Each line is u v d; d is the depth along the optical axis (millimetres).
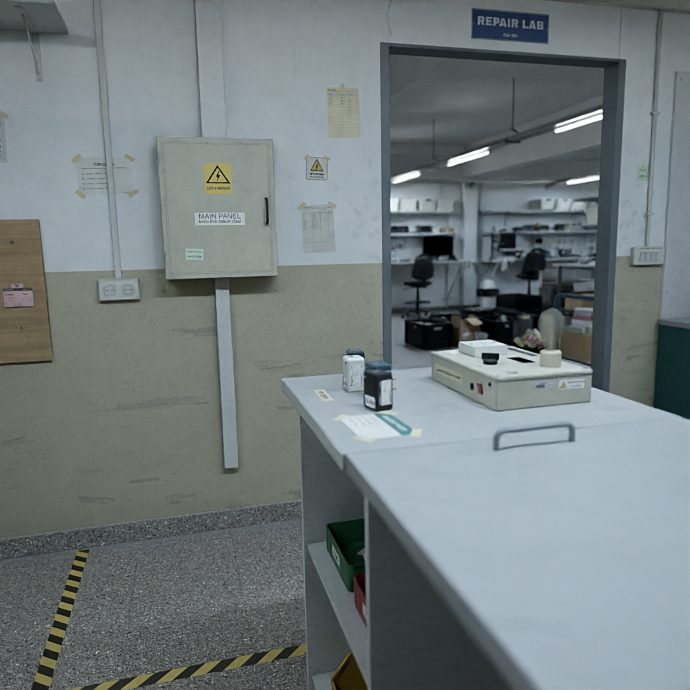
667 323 3190
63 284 2478
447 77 4566
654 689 448
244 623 2093
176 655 1935
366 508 1004
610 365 3238
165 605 2209
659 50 3010
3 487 2535
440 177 11539
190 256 2466
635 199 3128
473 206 11644
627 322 3229
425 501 785
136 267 2542
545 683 456
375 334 2866
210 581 2363
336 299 2790
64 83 2370
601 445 986
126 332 2570
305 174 2667
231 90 2535
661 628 518
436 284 11848
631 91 3028
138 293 2530
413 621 1054
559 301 8106
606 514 737
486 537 685
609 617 535
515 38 2824
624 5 2916
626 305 3211
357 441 1032
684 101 3097
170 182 2404
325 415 1195
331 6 2589
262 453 2808
